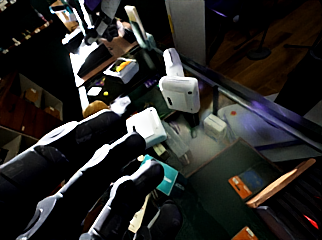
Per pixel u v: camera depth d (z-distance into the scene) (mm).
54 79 2376
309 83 631
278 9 1952
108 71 705
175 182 241
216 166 551
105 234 92
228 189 496
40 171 67
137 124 429
